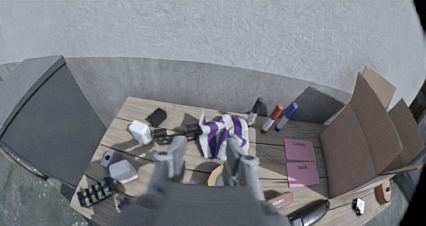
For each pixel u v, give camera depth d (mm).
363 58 196
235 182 114
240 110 499
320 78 312
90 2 317
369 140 134
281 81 369
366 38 157
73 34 412
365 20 130
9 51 608
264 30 286
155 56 420
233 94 454
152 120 419
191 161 358
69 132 440
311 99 374
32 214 587
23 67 374
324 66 283
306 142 355
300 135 380
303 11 217
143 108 496
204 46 362
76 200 262
